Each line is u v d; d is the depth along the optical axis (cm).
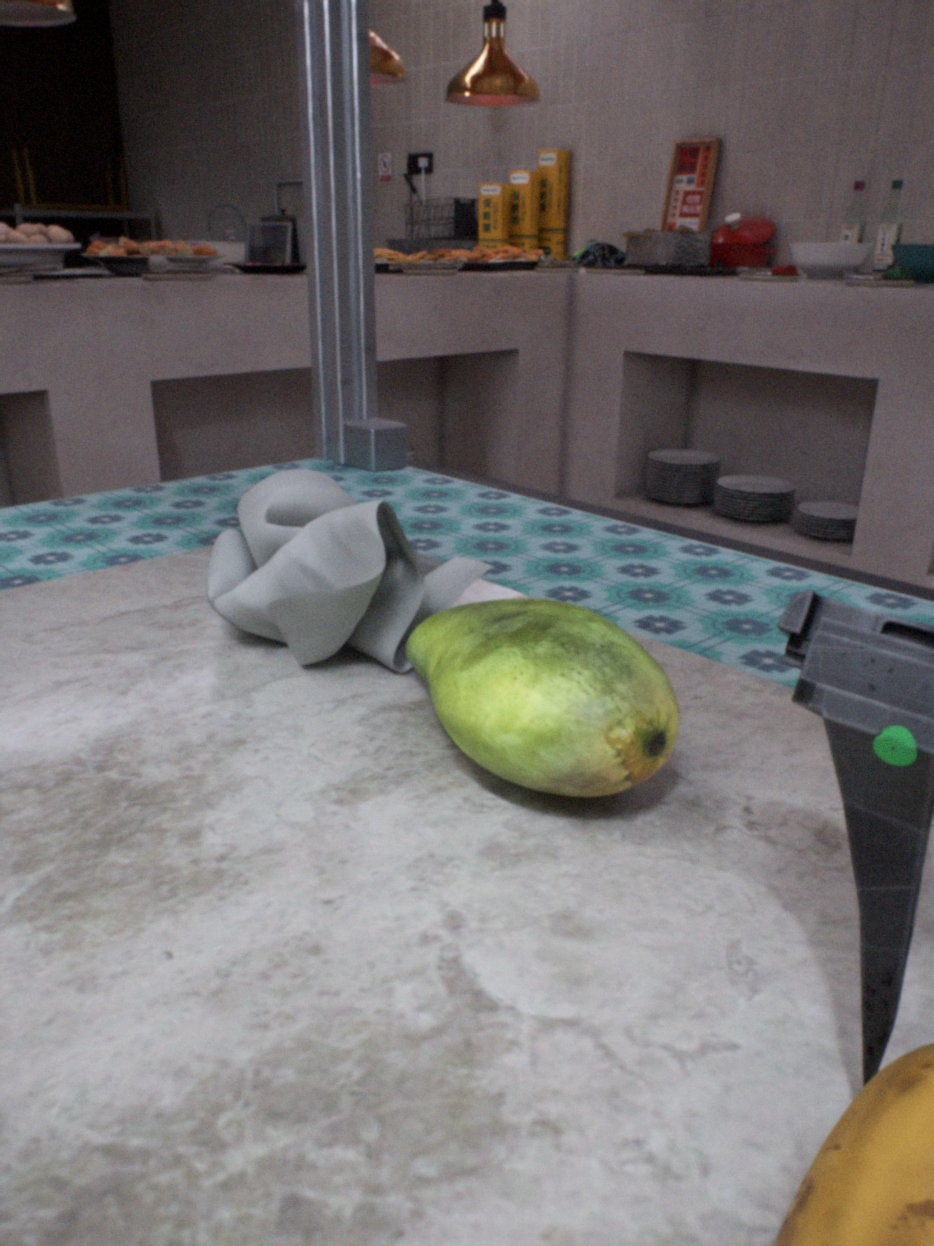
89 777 34.8
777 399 302.7
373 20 458.3
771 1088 22.4
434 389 327.1
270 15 514.3
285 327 244.2
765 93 328.2
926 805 19.4
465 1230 19.1
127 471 227.5
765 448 309.7
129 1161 20.4
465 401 321.6
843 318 244.6
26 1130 21.1
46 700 40.4
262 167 551.6
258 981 25.4
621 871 30.0
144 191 658.6
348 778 34.9
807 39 313.9
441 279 271.9
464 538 63.6
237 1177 20.1
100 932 27.1
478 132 426.4
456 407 325.6
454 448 331.1
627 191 377.3
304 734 37.9
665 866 30.2
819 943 27.0
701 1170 20.4
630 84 365.4
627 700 29.5
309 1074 22.6
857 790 20.1
